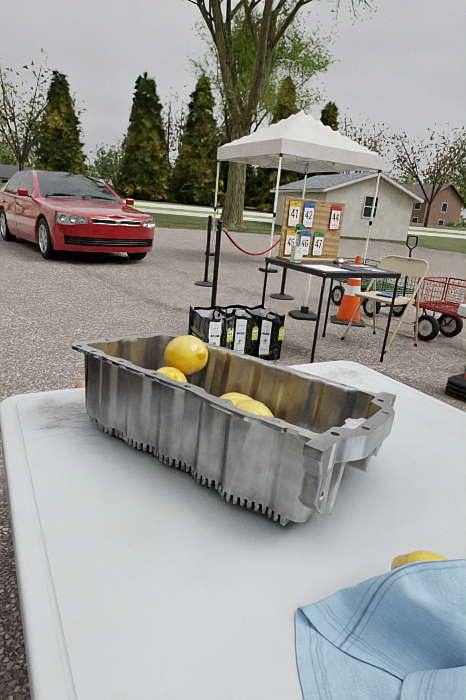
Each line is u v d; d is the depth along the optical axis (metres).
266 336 3.308
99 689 0.307
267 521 0.488
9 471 0.535
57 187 48.823
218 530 0.468
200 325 3.164
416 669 0.337
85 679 0.312
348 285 4.736
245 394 0.699
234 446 0.478
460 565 0.355
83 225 6.839
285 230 3.543
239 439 0.473
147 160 49.136
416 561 0.367
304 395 0.636
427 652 0.339
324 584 0.411
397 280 3.390
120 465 0.566
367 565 0.439
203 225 24.988
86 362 0.632
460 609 0.335
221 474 0.508
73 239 6.949
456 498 0.561
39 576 0.392
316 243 3.714
